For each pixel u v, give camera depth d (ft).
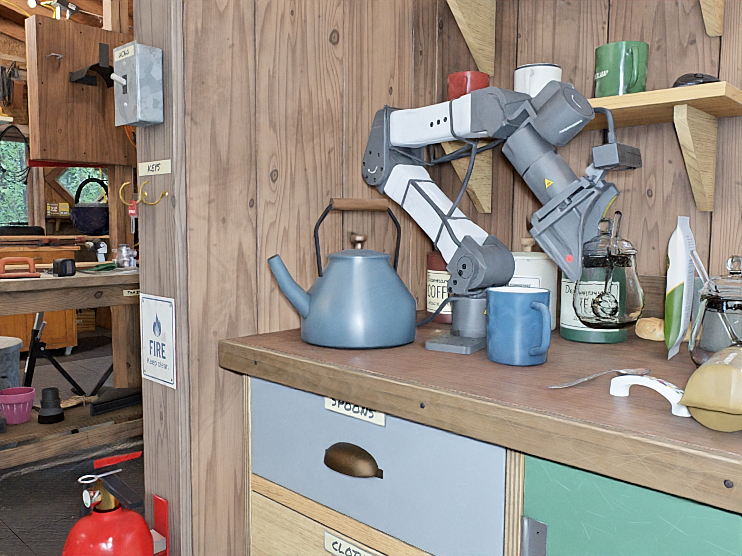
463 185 3.138
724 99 2.886
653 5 3.570
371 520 2.664
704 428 1.827
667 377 2.437
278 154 3.570
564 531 2.050
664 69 3.549
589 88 3.850
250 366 2.970
